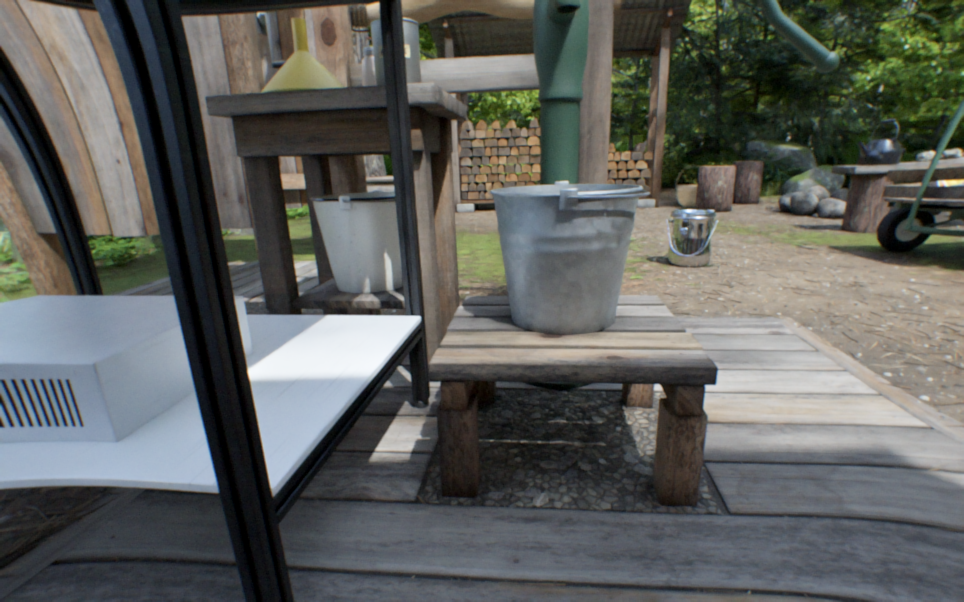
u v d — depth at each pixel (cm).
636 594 64.7
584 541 74.1
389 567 70.4
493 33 524.4
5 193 197.3
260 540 49.8
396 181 99.8
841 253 278.3
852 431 100.4
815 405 111.3
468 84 146.4
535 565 70.0
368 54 117.3
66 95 184.0
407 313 108.4
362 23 152.4
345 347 90.9
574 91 109.0
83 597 67.9
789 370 130.4
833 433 99.9
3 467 57.8
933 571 68.4
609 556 71.2
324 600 65.2
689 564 69.2
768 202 571.9
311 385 75.6
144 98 37.5
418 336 106.5
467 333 90.2
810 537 73.1
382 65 106.9
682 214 247.4
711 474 88.7
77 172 192.3
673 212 252.6
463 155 553.3
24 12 177.2
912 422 103.3
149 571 70.7
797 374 127.1
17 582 72.3
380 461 95.4
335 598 65.5
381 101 104.6
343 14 143.8
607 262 83.9
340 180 156.5
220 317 43.4
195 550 74.3
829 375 125.9
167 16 37.4
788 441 97.8
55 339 66.6
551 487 86.9
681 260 253.1
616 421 107.8
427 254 118.3
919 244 274.3
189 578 69.2
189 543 75.7
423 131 110.2
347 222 123.7
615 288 88.2
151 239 369.3
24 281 260.9
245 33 170.8
